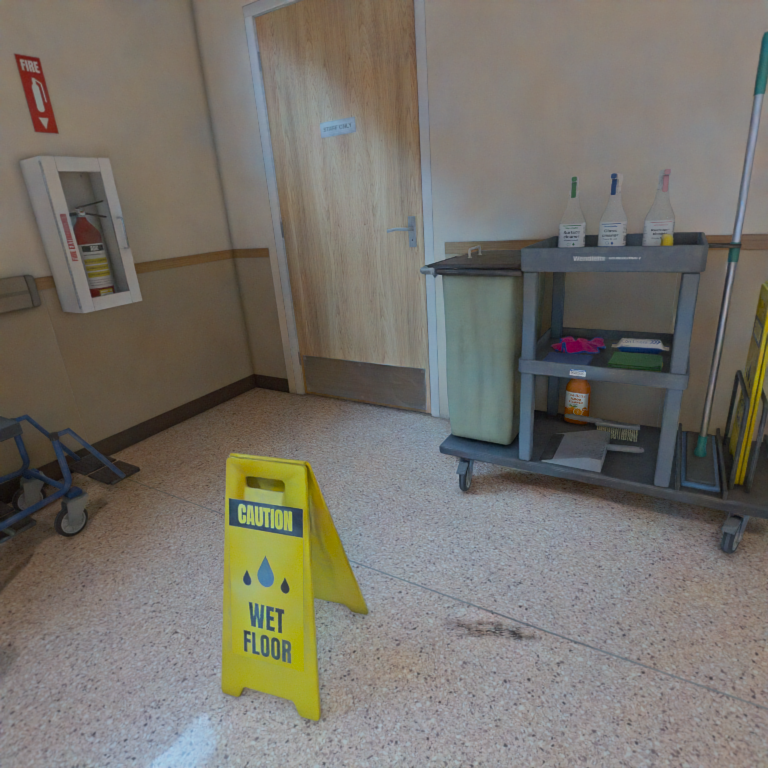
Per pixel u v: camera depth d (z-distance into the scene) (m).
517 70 1.959
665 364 1.647
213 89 2.762
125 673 1.294
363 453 2.382
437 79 2.128
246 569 1.156
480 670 1.232
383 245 2.557
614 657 1.237
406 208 2.422
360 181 2.501
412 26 2.121
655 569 1.515
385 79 2.260
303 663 1.128
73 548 1.825
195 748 1.095
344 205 2.597
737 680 1.151
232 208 2.987
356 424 2.710
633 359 1.622
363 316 2.774
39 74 2.071
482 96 2.058
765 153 1.658
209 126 2.844
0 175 2.000
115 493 2.187
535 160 2.037
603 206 1.966
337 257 2.731
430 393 2.719
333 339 2.944
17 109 2.022
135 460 2.483
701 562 1.527
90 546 1.830
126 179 2.461
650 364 1.563
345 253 2.695
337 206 2.621
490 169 2.142
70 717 1.183
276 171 2.748
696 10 1.624
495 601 1.443
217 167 2.928
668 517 1.750
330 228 2.690
